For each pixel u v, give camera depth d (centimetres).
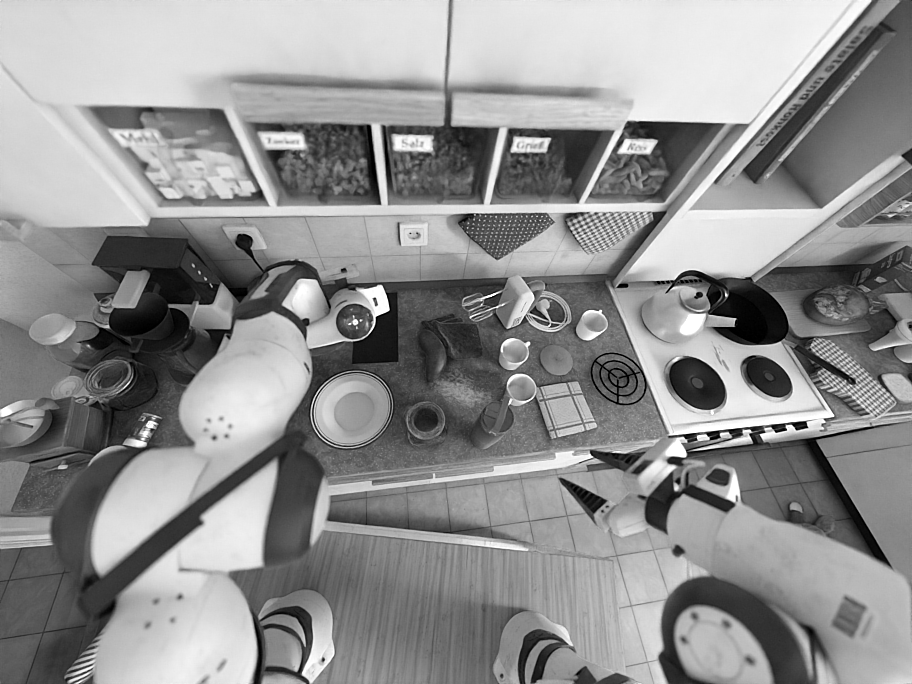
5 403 105.5
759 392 107.6
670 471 41.3
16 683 124.2
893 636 25.6
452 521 161.7
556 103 34.6
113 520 26.7
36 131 33.9
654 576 158.6
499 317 109.7
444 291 115.5
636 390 104.5
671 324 107.4
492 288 117.9
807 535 32.1
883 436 160.4
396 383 98.5
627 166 50.9
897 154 49.4
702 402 103.4
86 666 122.2
